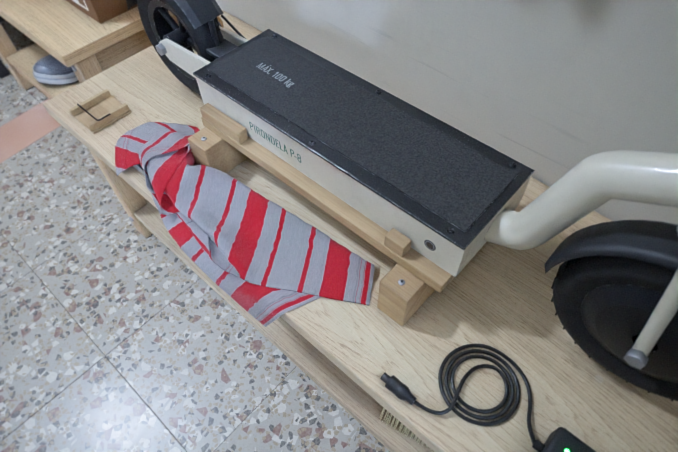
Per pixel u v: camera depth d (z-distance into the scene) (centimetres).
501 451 55.1
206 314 112.2
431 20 75.0
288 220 73.7
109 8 101.7
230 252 69.4
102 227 127.8
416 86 85.8
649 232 45.2
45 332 110.2
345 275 68.5
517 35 66.8
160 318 111.8
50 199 133.9
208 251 70.3
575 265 51.6
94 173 139.5
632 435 55.8
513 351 62.1
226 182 76.4
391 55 85.4
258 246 71.7
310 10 92.6
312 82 70.4
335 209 64.9
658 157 39.9
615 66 60.5
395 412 58.5
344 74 71.6
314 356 94.3
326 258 70.0
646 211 70.0
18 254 123.3
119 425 97.8
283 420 97.9
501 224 56.1
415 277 60.5
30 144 146.9
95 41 98.7
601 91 63.6
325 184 66.1
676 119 59.4
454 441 55.8
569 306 55.5
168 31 88.2
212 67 73.0
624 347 52.5
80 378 103.7
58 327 110.9
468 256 57.1
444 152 61.5
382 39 84.5
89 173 139.5
